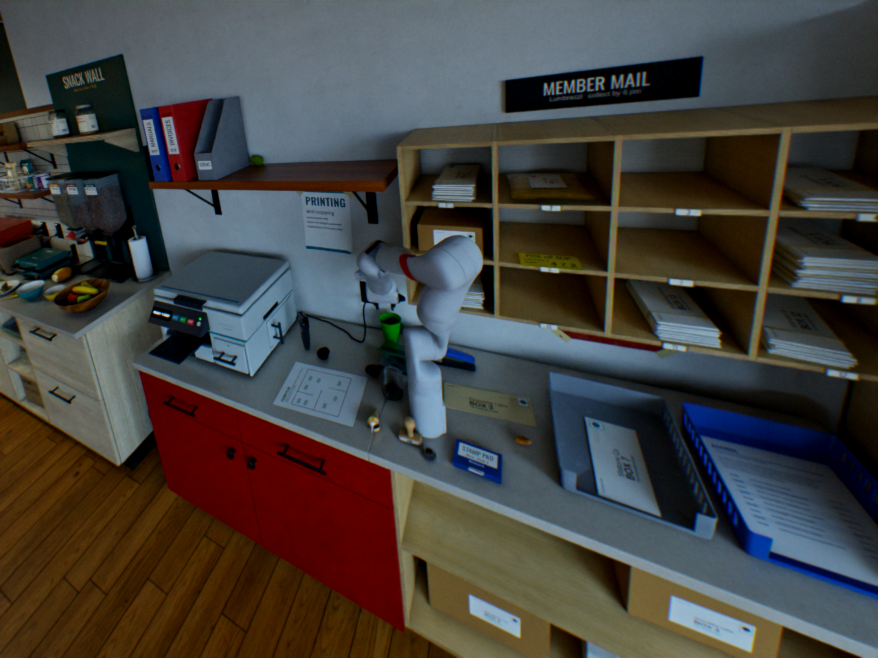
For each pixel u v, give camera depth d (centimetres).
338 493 121.7
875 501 81.8
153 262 230.0
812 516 80.6
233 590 147.3
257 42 157.5
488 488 95.6
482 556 110.4
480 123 123.5
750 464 91.6
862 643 64.1
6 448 229.3
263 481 140.5
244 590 146.8
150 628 140.3
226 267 172.2
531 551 109.8
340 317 172.0
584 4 103.4
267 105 162.8
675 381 114.7
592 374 123.4
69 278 236.6
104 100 214.3
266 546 150.5
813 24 84.9
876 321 81.8
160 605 146.3
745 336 82.8
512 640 114.5
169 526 173.2
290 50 150.9
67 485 200.1
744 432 97.7
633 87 101.5
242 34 160.1
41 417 235.0
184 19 173.6
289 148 162.8
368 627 131.9
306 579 147.2
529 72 113.4
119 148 218.5
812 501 83.0
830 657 84.3
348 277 164.3
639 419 106.4
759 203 77.8
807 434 91.9
